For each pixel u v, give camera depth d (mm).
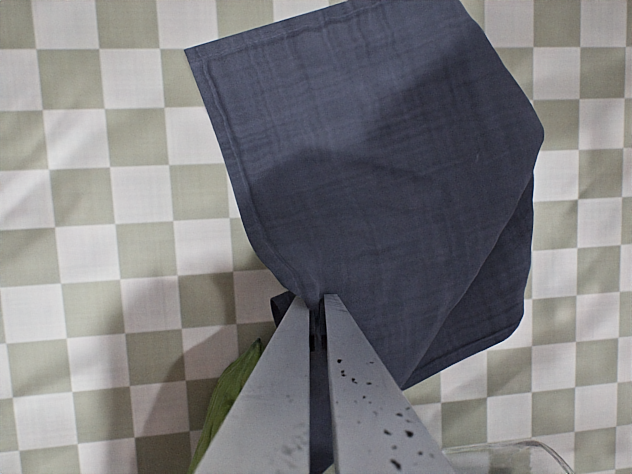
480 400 217
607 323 223
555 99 208
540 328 218
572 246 216
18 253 182
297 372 106
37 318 185
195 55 183
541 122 208
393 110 195
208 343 196
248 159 190
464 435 218
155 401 196
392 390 97
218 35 185
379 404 92
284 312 162
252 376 105
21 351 186
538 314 217
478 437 219
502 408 219
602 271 220
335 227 173
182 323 194
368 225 178
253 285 197
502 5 200
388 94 194
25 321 185
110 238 186
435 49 188
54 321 187
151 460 198
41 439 190
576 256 217
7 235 181
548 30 204
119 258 188
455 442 217
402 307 175
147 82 183
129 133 184
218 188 191
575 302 219
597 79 210
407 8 186
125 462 196
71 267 185
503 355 217
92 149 182
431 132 193
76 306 187
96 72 180
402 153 194
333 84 192
